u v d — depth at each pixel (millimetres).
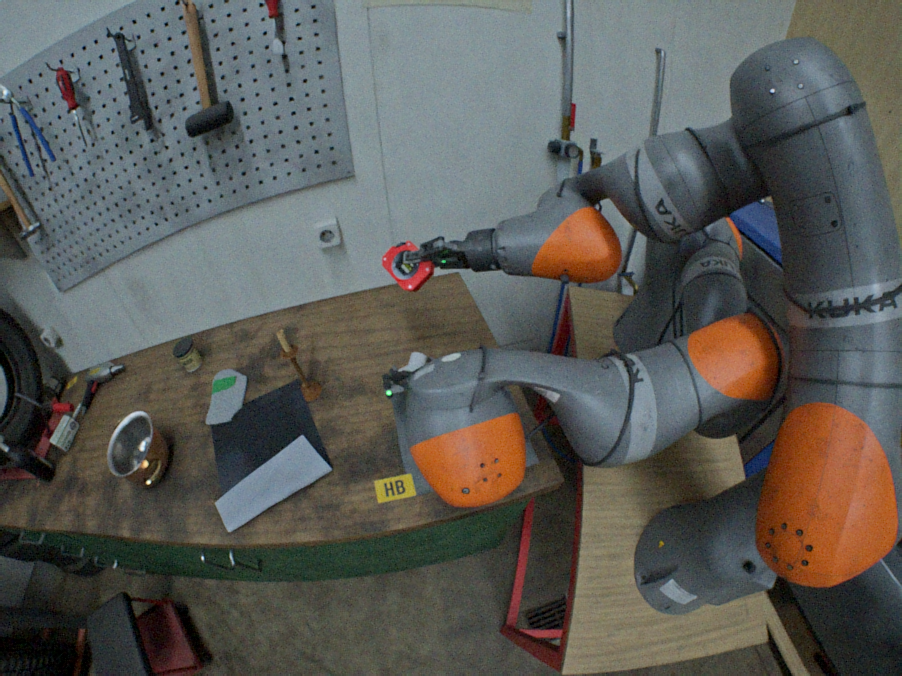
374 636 929
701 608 321
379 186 789
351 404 705
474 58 588
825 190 110
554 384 319
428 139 729
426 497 554
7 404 459
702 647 266
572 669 309
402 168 770
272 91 534
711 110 717
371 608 1025
